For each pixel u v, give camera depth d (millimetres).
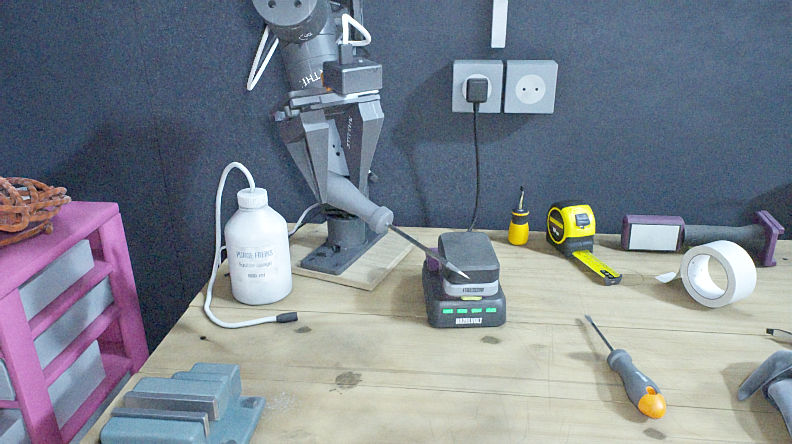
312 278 995
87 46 1139
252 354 808
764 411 702
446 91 1100
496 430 675
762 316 881
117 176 1241
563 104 1087
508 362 787
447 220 1201
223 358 801
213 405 584
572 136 1109
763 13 996
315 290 960
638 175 1124
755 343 822
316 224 1196
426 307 877
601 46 1042
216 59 1122
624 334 842
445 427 680
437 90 1101
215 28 1100
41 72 1169
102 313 1123
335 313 898
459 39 1062
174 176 1227
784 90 1040
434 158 1153
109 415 704
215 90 1146
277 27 551
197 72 1136
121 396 734
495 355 801
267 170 1200
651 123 1084
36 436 931
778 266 1020
